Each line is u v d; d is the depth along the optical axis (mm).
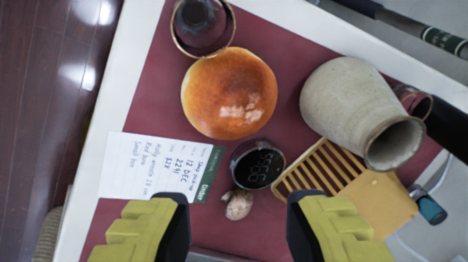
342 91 307
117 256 83
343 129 303
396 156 305
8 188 1192
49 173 1200
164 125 352
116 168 368
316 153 435
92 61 1014
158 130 354
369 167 290
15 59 954
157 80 322
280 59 342
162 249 89
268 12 311
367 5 642
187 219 113
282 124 392
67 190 1247
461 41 480
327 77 324
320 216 98
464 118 375
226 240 492
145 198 404
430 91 423
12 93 1006
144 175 383
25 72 982
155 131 354
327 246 86
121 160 364
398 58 380
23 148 1119
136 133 349
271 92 310
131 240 90
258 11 308
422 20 640
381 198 387
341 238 88
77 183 368
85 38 971
